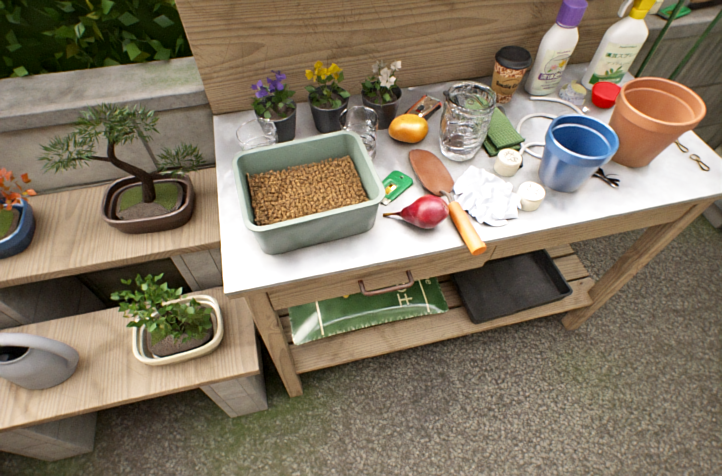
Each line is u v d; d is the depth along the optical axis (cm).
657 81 88.8
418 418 135.2
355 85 104.6
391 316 125.9
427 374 143.6
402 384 141.6
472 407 137.3
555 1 99.0
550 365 145.5
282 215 78.3
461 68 107.9
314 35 91.9
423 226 78.8
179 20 103.2
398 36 96.8
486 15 97.7
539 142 95.7
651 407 137.5
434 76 108.0
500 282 139.1
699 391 140.6
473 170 91.1
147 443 130.6
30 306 113.4
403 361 146.3
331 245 79.9
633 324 154.5
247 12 84.9
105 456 128.4
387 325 130.5
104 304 154.2
